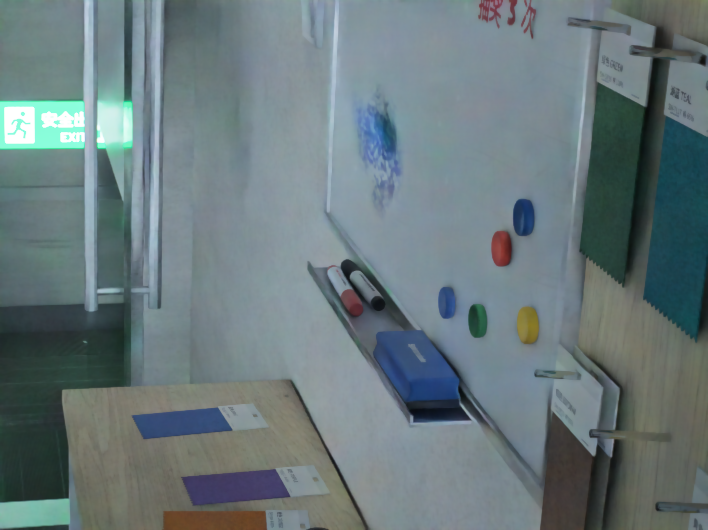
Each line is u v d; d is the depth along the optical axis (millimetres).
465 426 1434
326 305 1998
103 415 2065
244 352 2632
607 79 1017
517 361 1254
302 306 2147
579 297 1140
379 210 1674
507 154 1265
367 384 1796
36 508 3426
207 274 3036
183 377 3333
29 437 3783
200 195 3103
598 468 1055
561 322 1144
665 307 947
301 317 2156
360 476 1841
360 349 1511
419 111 1513
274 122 2313
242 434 2029
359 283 1662
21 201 4348
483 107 1322
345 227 1831
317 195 2033
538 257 1201
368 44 1701
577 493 1061
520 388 1249
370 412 1785
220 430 2034
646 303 999
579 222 1121
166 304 3272
